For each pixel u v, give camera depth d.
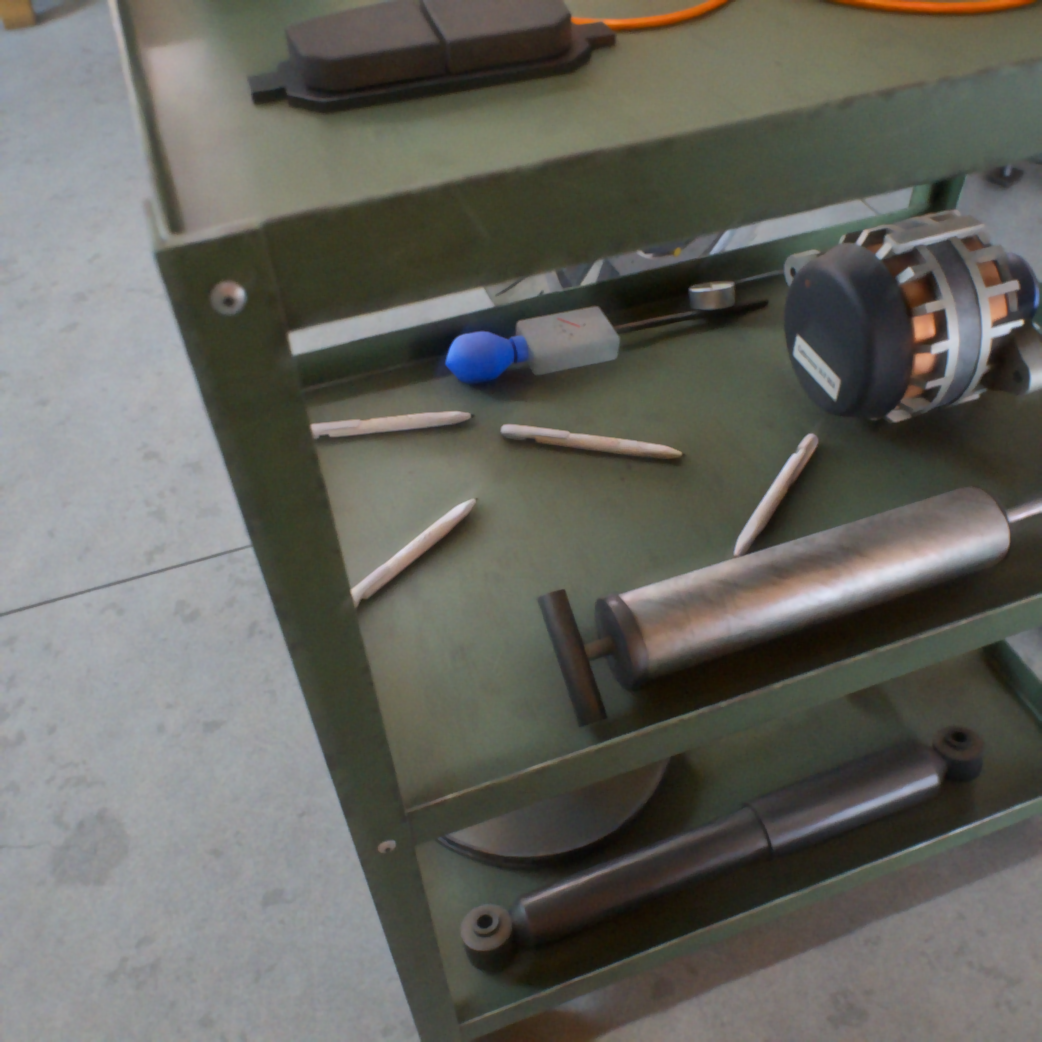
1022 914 0.984
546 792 0.563
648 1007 0.938
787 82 0.408
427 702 0.615
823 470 0.741
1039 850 1.028
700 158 0.315
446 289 0.315
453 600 0.669
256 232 0.278
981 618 0.604
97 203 2.004
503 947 0.815
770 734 0.980
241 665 1.221
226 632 1.256
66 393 1.594
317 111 0.403
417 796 0.572
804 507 0.716
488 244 0.310
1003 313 0.692
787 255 0.909
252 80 0.414
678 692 0.614
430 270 0.309
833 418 0.780
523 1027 0.929
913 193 0.915
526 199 0.303
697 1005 0.937
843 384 0.717
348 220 0.288
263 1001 0.953
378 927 0.997
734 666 0.625
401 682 0.626
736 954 0.968
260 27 0.467
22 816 1.093
